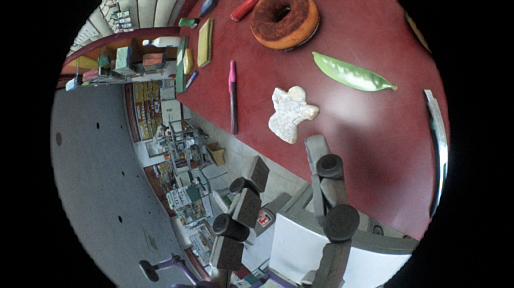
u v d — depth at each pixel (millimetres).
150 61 598
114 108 2587
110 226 758
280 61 134
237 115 226
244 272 4136
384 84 53
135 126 4270
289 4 74
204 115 354
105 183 1298
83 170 584
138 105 4296
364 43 55
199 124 3017
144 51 752
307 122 129
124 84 3361
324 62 92
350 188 98
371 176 79
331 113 106
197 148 2677
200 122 2924
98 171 1135
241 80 196
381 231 379
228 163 2205
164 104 3798
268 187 1509
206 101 323
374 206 72
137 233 1700
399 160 52
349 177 99
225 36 201
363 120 81
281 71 137
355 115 87
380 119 67
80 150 590
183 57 403
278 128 146
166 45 468
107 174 1526
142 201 3529
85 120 812
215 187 3229
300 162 147
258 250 2339
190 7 322
